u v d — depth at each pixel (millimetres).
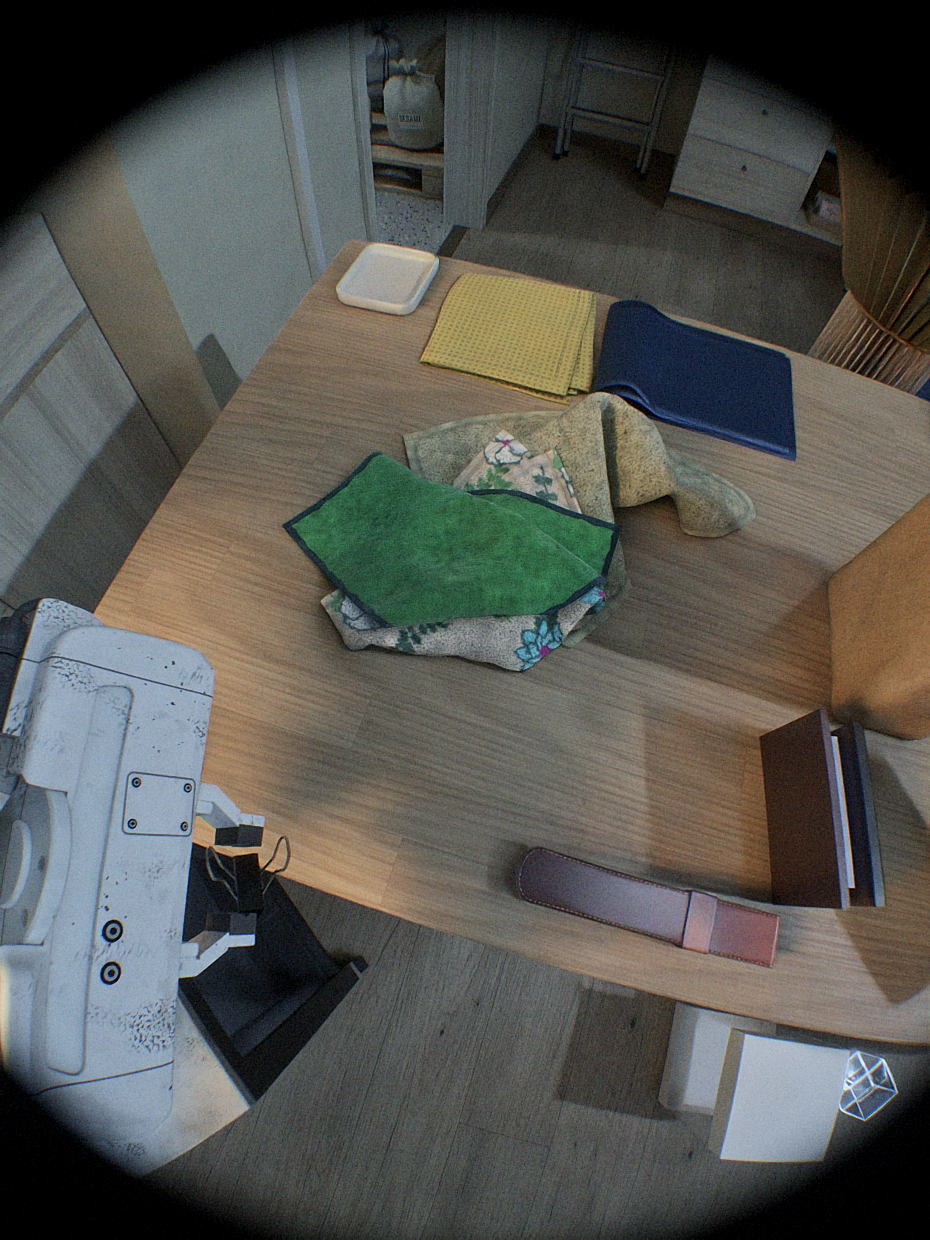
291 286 1010
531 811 357
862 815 315
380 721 375
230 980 809
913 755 384
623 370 485
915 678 313
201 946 229
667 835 355
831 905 280
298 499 441
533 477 421
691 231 2202
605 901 322
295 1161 948
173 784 224
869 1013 314
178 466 1130
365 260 560
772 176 1941
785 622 421
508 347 513
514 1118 1005
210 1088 416
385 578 386
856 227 820
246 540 424
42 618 202
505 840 349
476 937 326
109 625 391
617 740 378
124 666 216
